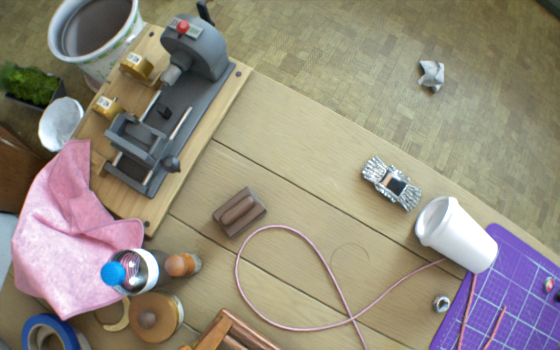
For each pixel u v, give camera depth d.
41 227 0.471
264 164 0.572
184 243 0.556
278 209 0.562
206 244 0.555
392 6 1.437
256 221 0.560
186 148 0.560
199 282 0.547
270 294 0.545
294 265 0.551
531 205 1.313
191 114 0.559
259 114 0.583
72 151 0.536
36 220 0.473
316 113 0.583
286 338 0.535
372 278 0.547
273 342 0.516
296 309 0.541
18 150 1.095
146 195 0.543
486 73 1.395
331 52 1.401
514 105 1.375
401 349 0.531
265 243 0.555
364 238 0.556
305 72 1.389
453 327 0.532
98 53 1.029
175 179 0.553
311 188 0.567
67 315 0.416
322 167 0.571
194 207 0.563
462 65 1.398
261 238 0.557
